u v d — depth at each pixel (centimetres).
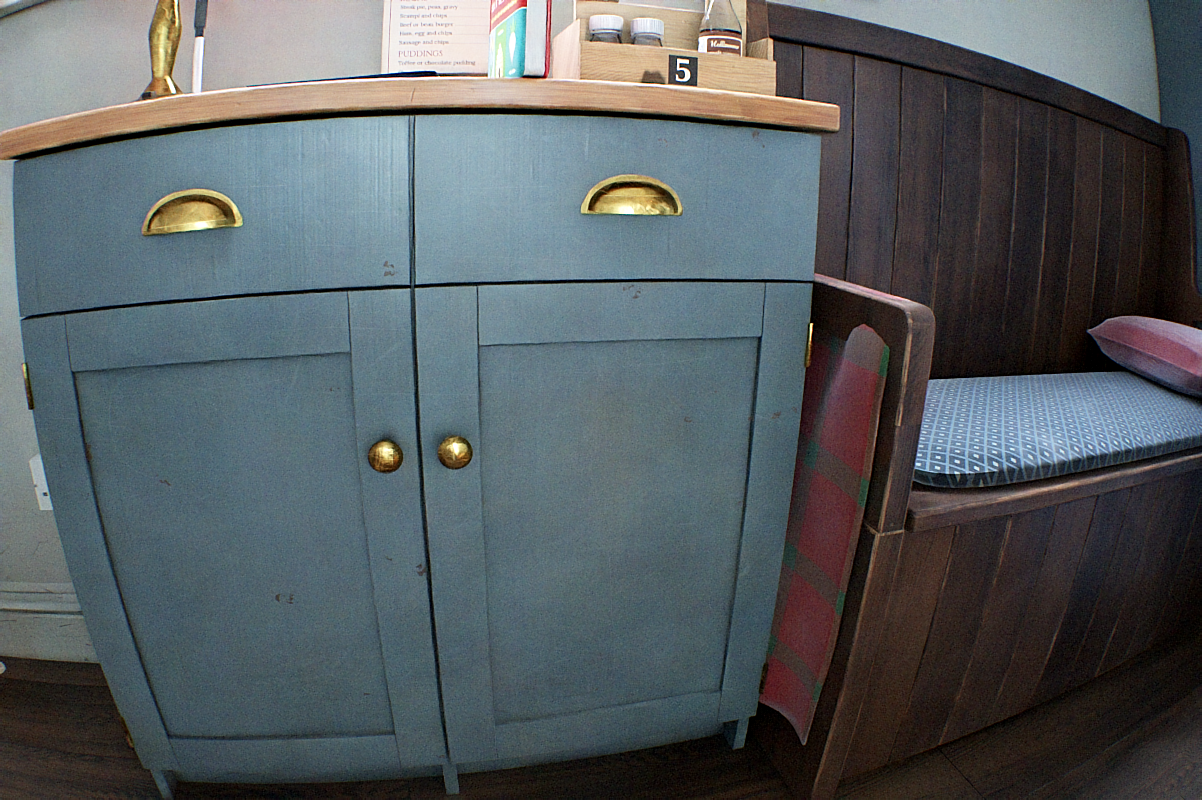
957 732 94.9
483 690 85.2
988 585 85.6
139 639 73.3
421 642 81.2
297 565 75.6
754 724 104.4
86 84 83.4
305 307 67.4
